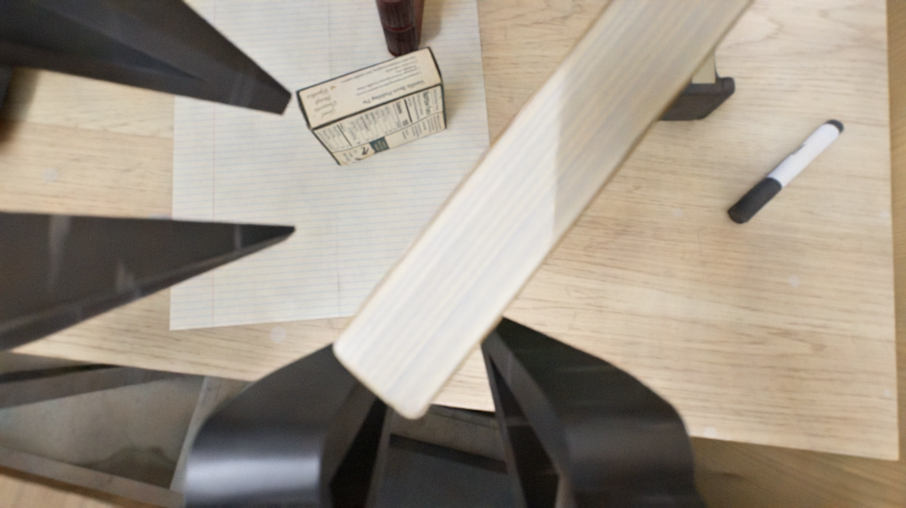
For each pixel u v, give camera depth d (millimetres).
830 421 399
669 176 432
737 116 442
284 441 67
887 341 410
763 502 606
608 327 410
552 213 68
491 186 69
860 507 468
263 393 79
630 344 407
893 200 485
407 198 426
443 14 455
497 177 69
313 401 77
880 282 418
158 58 98
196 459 66
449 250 68
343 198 425
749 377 404
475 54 449
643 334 409
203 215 421
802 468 550
